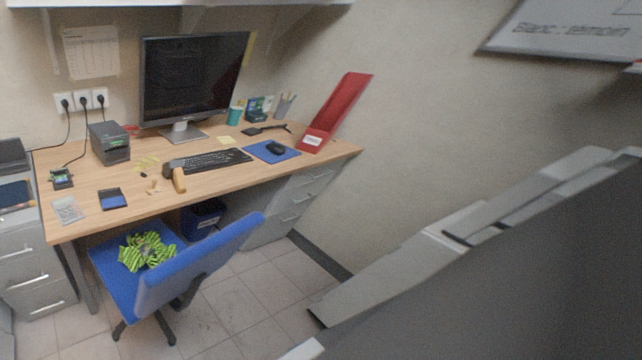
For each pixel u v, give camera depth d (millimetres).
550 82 650
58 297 1103
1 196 788
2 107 951
